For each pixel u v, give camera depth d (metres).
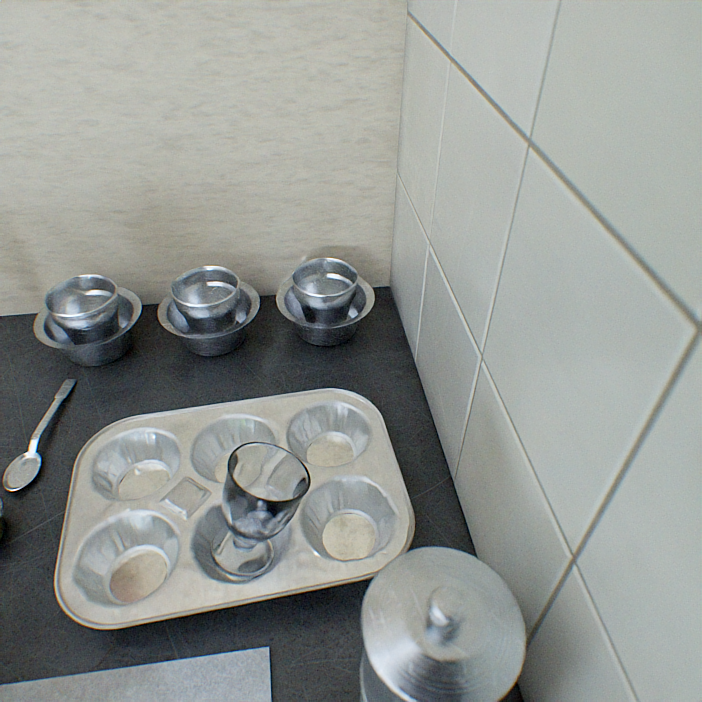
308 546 0.419
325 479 0.463
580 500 0.269
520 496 0.342
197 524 0.432
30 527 0.460
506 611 0.263
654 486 0.211
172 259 0.647
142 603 0.386
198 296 0.627
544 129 0.272
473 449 0.426
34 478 0.495
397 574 0.276
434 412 0.536
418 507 0.478
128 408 0.557
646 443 0.214
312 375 0.593
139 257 0.639
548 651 0.320
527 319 0.310
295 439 0.508
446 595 0.250
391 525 0.440
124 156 0.562
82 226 0.605
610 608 0.249
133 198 0.592
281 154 0.583
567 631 0.294
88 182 0.574
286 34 0.510
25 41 0.485
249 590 0.394
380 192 0.627
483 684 0.240
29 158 0.550
